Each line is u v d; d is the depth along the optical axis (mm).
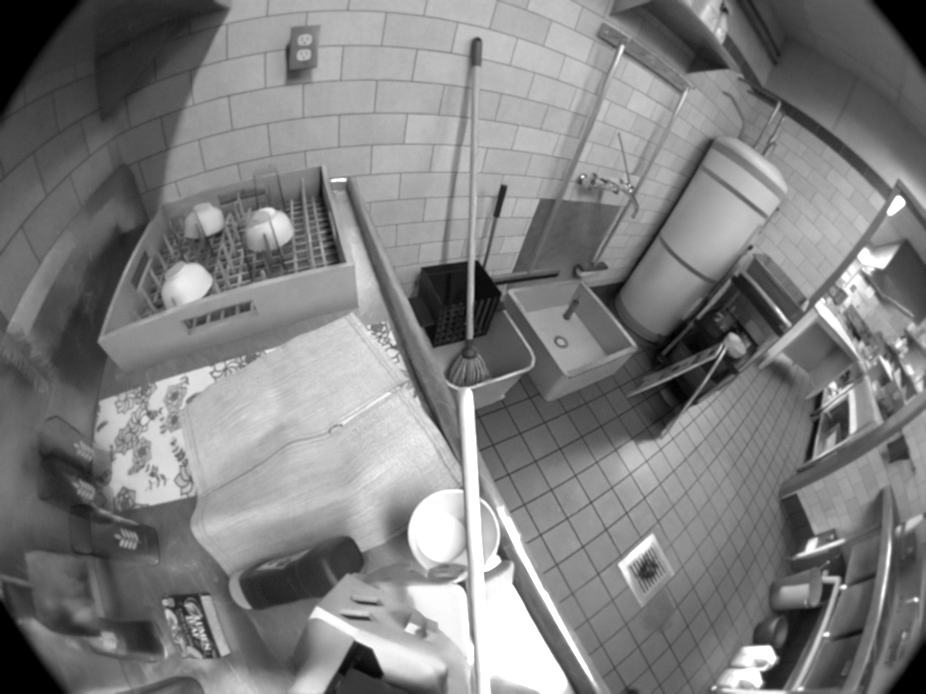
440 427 436
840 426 1720
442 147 854
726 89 913
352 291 509
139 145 352
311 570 209
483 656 60
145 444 290
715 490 1429
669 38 653
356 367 466
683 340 1725
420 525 338
